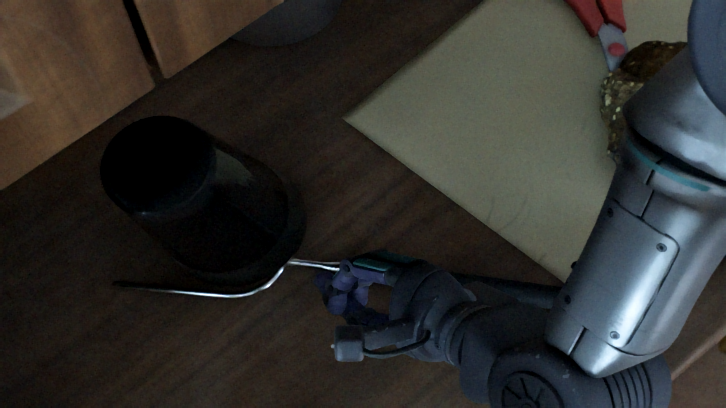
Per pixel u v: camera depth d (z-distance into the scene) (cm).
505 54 80.2
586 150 77.0
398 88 79.2
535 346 52.7
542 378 52.0
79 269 74.0
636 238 47.7
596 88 79.0
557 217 75.0
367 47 80.6
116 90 35.5
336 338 56.4
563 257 73.8
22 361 71.5
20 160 34.9
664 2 81.8
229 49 80.7
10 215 75.6
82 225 75.3
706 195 44.6
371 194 75.9
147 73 35.9
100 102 35.4
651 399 53.6
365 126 78.0
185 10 34.6
